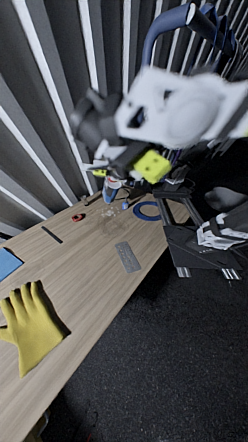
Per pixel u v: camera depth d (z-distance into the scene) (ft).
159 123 0.357
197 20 0.960
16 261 1.421
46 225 1.845
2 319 1.045
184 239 1.419
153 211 1.991
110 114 0.371
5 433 0.679
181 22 0.936
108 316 1.034
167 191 2.174
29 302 1.091
